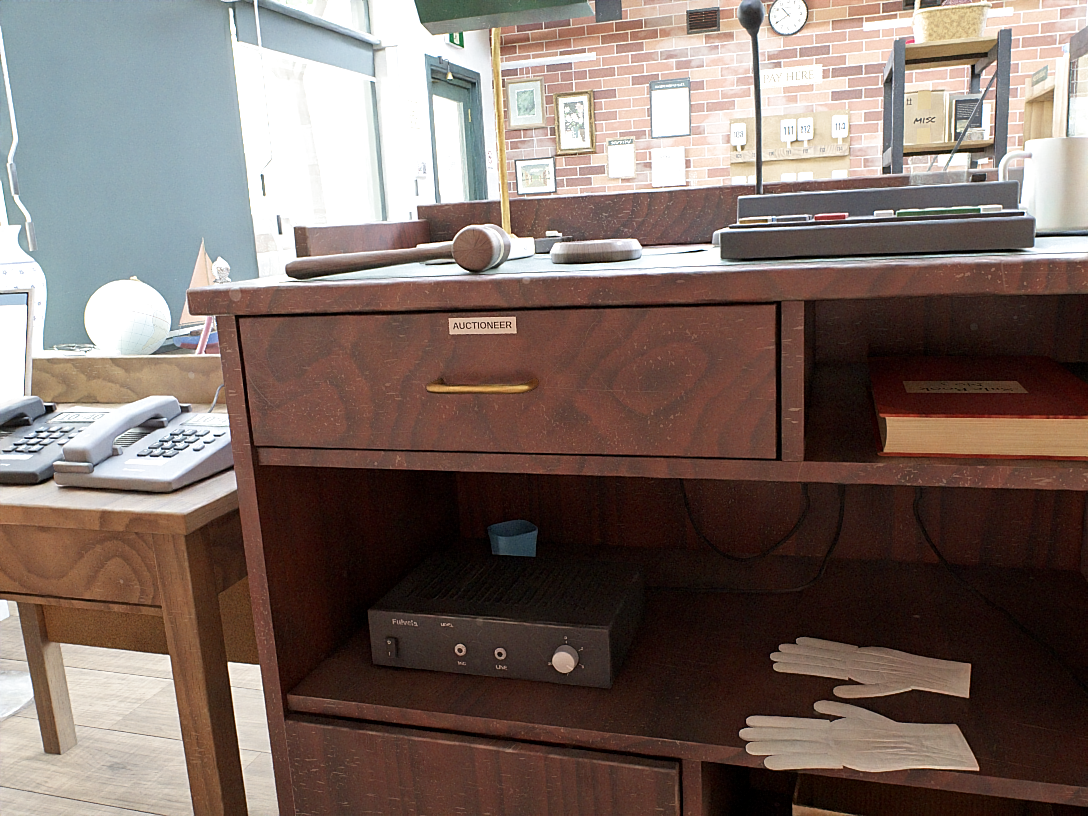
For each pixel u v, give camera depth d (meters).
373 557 1.285
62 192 3.565
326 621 1.166
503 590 1.146
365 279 0.945
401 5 6.191
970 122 3.418
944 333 1.290
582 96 7.604
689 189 1.372
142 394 1.735
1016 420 0.808
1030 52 6.625
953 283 0.747
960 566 1.340
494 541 1.302
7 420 1.302
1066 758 0.873
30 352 1.485
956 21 3.442
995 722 0.940
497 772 0.994
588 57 7.544
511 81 7.754
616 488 1.485
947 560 1.353
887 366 1.072
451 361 0.917
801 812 1.144
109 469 1.152
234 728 1.167
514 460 0.930
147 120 4.014
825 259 0.834
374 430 0.960
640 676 1.076
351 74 5.667
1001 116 3.369
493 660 1.073
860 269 0.766
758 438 0.842
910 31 6.827
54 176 3.527
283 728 1.080
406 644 1.104
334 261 0.977
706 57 7.292
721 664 1.094
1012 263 0.732
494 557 1.260
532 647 1.054
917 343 1.303
